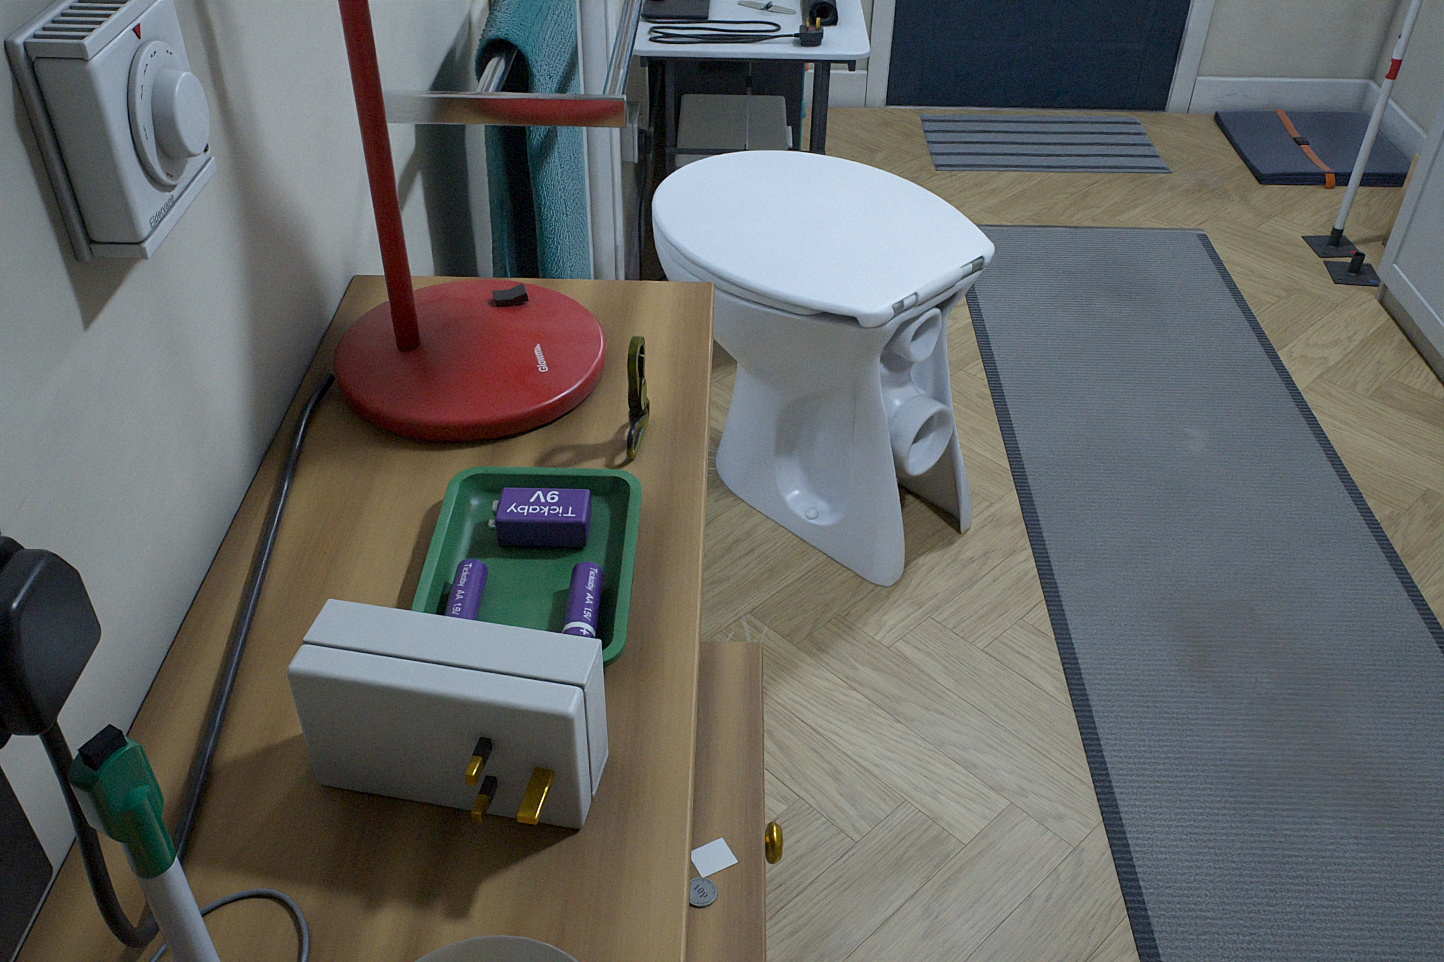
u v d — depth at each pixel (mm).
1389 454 2723
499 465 687
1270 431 2773
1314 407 2857
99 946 462
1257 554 2455
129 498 540
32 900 334
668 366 765
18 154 451
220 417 634
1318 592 2373
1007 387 2893
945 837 1942
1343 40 4028
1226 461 2686
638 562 628
